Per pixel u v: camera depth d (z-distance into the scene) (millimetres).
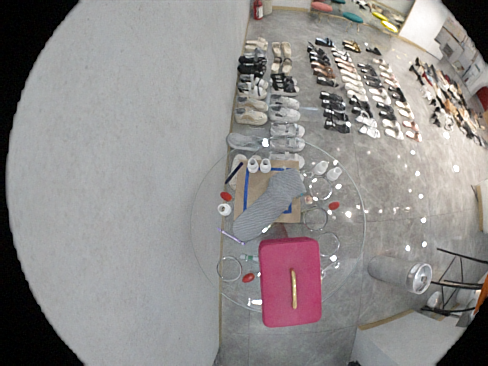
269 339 850
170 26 304
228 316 902
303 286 349
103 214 203
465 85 1684
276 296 344
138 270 274
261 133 1241
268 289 349
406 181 1120
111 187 223
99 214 194
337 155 1185
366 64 1496
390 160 1171
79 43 94
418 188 1101
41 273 62
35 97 56
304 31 1663
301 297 342
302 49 1537
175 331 362
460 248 909
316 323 873
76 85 123
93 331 110
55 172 114
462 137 1260
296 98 1331
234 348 829
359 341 748
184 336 406
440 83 1534
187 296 487
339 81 1396
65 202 131
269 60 1477
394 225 1032
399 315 802
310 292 344
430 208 1049
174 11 293
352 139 1221
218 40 708
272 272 360
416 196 1084
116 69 192
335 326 857
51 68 65
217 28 658
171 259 416
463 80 1732
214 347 687
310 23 1741
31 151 70
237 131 1250
